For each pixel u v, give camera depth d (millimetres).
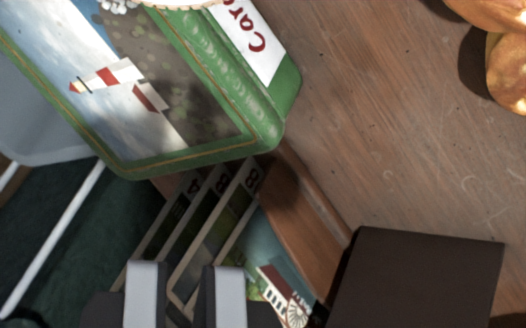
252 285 523
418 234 540
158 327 141
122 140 492
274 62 455
